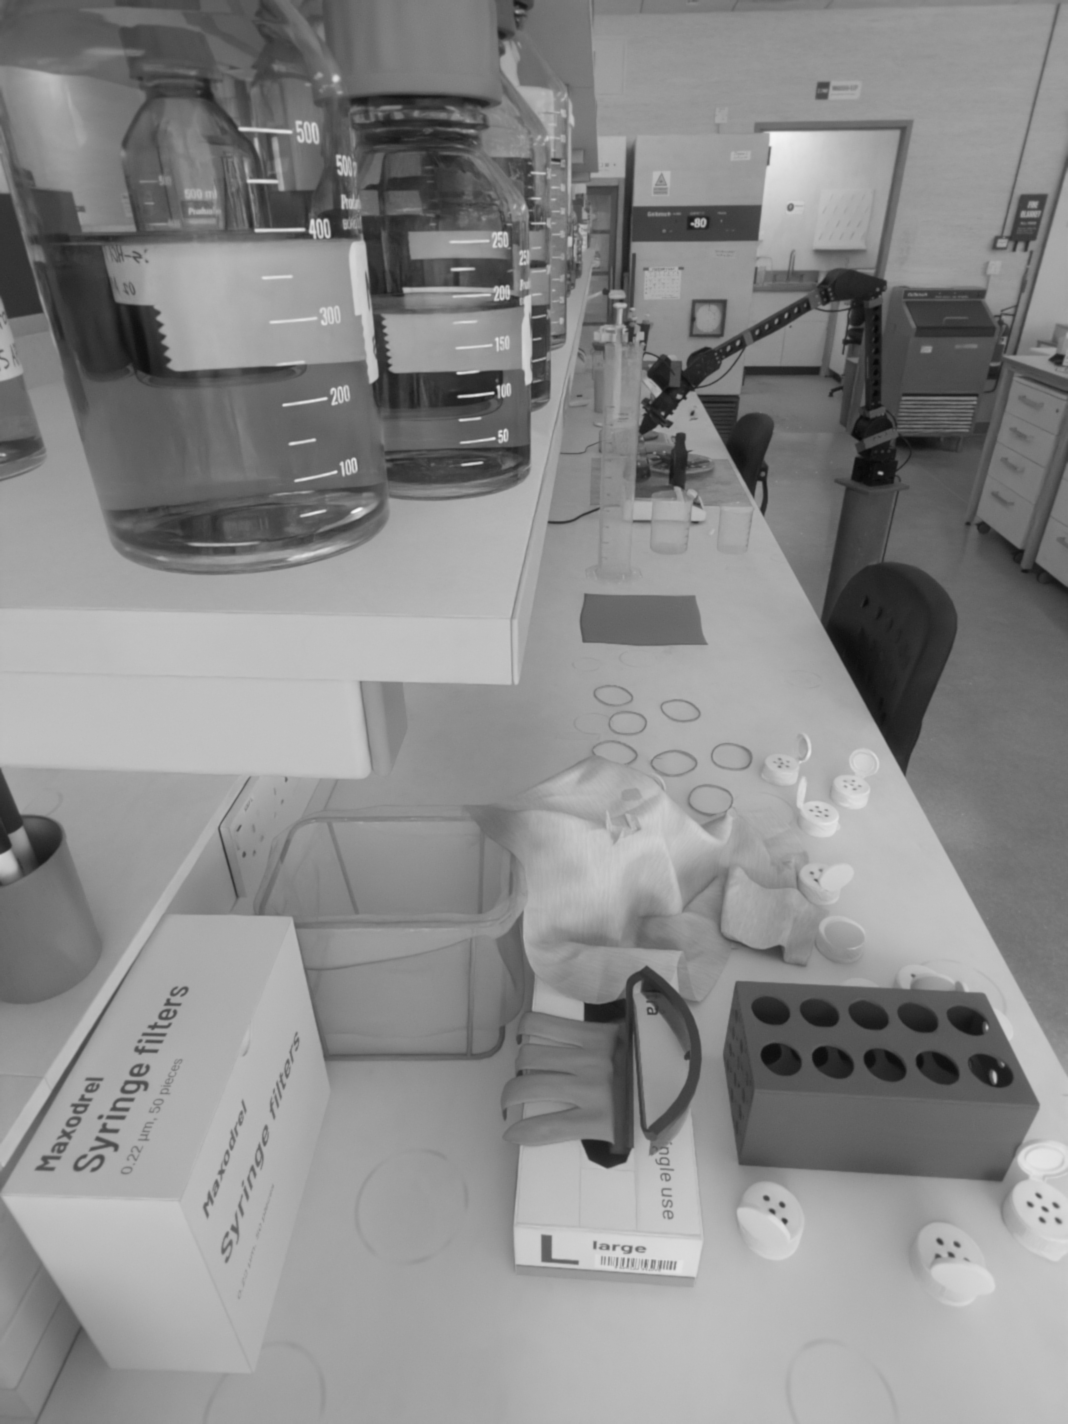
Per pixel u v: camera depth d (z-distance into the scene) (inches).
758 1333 21.41
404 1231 23.64
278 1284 22.49
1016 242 234.39
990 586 155.42
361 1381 20.60
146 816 26.00
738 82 220.69
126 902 22.72
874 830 38.90
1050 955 77.95
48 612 8.35
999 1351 21.03
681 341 221.93
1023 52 213.49
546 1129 23.37
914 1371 20.68
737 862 35.73
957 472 224.41
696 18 214.45
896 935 33.21
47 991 19.71
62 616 8.36
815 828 38.32
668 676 52.12
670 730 46.63
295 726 9.13
